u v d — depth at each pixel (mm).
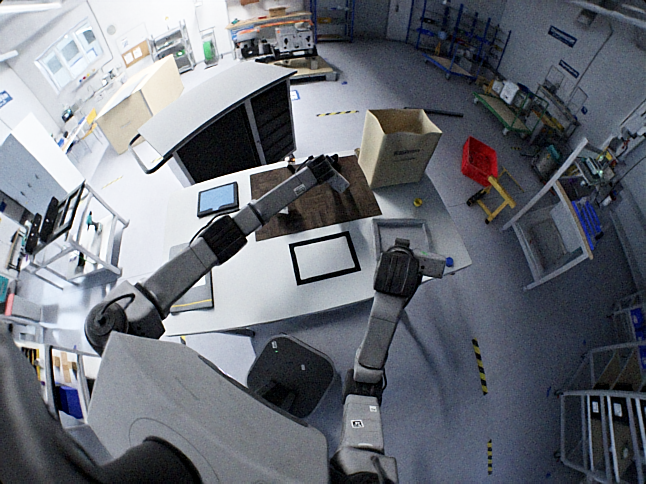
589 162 628
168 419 132
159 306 308
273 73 1198
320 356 1158
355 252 725
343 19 3396
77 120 2570
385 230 753
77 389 590
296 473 131
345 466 203
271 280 687
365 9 3330
